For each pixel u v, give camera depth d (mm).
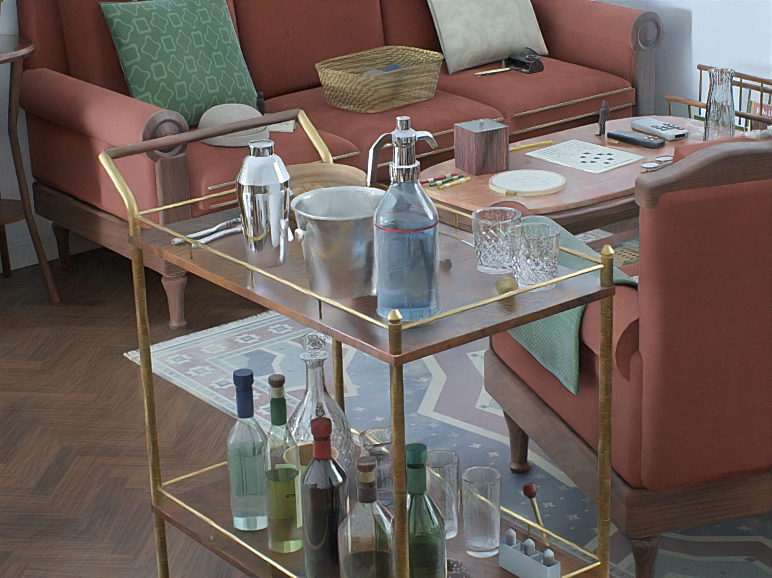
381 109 5159
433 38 5721
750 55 5524
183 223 3116
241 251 2965
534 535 3643
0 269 5277
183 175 4649
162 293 5071
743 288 3096
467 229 4392
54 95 4916
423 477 2702
